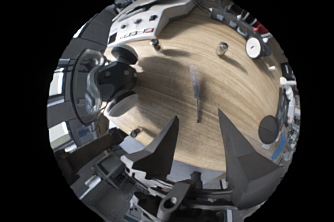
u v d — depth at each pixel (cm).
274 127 5.2
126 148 39.8
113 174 111.8
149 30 9.4
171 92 16.0
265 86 8.7
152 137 19.9
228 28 6.6
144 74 16.2
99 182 78.1
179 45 12.7
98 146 13.3
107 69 7.9
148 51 14.4
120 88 11.2
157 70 15.4
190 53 12.9
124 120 21.0
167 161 7.5
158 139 7.2
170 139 8.2
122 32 9.4
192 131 17.1
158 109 17.5
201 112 15.7
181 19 9.1
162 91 16.3
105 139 17.5
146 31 9.6
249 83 10.9
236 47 8.9
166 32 11.8
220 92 13.7
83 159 5.7
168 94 16.2
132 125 20.6
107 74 8.0
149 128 19.4
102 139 16.2
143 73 16.2
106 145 16.7
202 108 15.4
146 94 17.3
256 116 12.0
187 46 12.4
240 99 12.7
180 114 16.7
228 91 13.2
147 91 17.1
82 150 6.7
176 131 9.3
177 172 35.5
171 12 5.5
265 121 9.1
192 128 16.9
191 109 16.0
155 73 15.6
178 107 16.5
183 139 18.0
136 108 18.8
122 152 149.1
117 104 10.0
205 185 123.7
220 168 18.2
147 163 5.3
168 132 8.0
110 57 16.9
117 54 8.9
